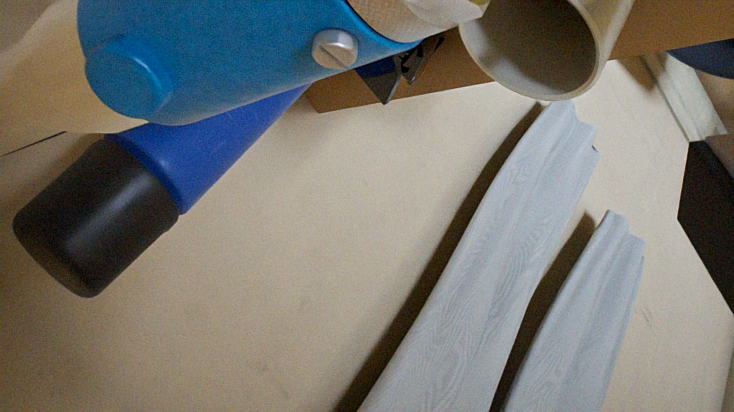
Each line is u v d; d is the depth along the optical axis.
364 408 0.589
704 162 0.070
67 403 0.480
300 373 0.610
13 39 0.508
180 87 0.119
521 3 0.389
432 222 0.765
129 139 0.410
